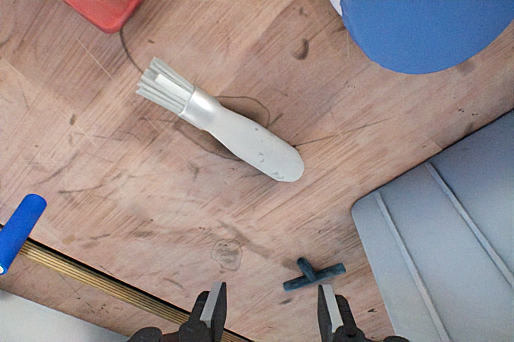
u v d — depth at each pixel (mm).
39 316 364
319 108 233
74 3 162
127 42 200
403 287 215
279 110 233
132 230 302
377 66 216
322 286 178
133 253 322
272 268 345
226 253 327
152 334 138
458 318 184
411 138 252
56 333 367
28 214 256
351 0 129
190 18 193
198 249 322
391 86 225
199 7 190
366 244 256
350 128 244
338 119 239
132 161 255
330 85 223
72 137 240
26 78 211
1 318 337
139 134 240
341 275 358
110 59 206
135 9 169
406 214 245
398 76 220
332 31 201
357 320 421
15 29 193
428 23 136
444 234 217
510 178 209
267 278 356
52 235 302
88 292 360
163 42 201
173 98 202
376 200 271
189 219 296
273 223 303
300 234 314
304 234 314
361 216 273
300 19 196
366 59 213
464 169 234
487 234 199
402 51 143
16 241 238
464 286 191
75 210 284
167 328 415
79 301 371
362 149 256
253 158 227
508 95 232
